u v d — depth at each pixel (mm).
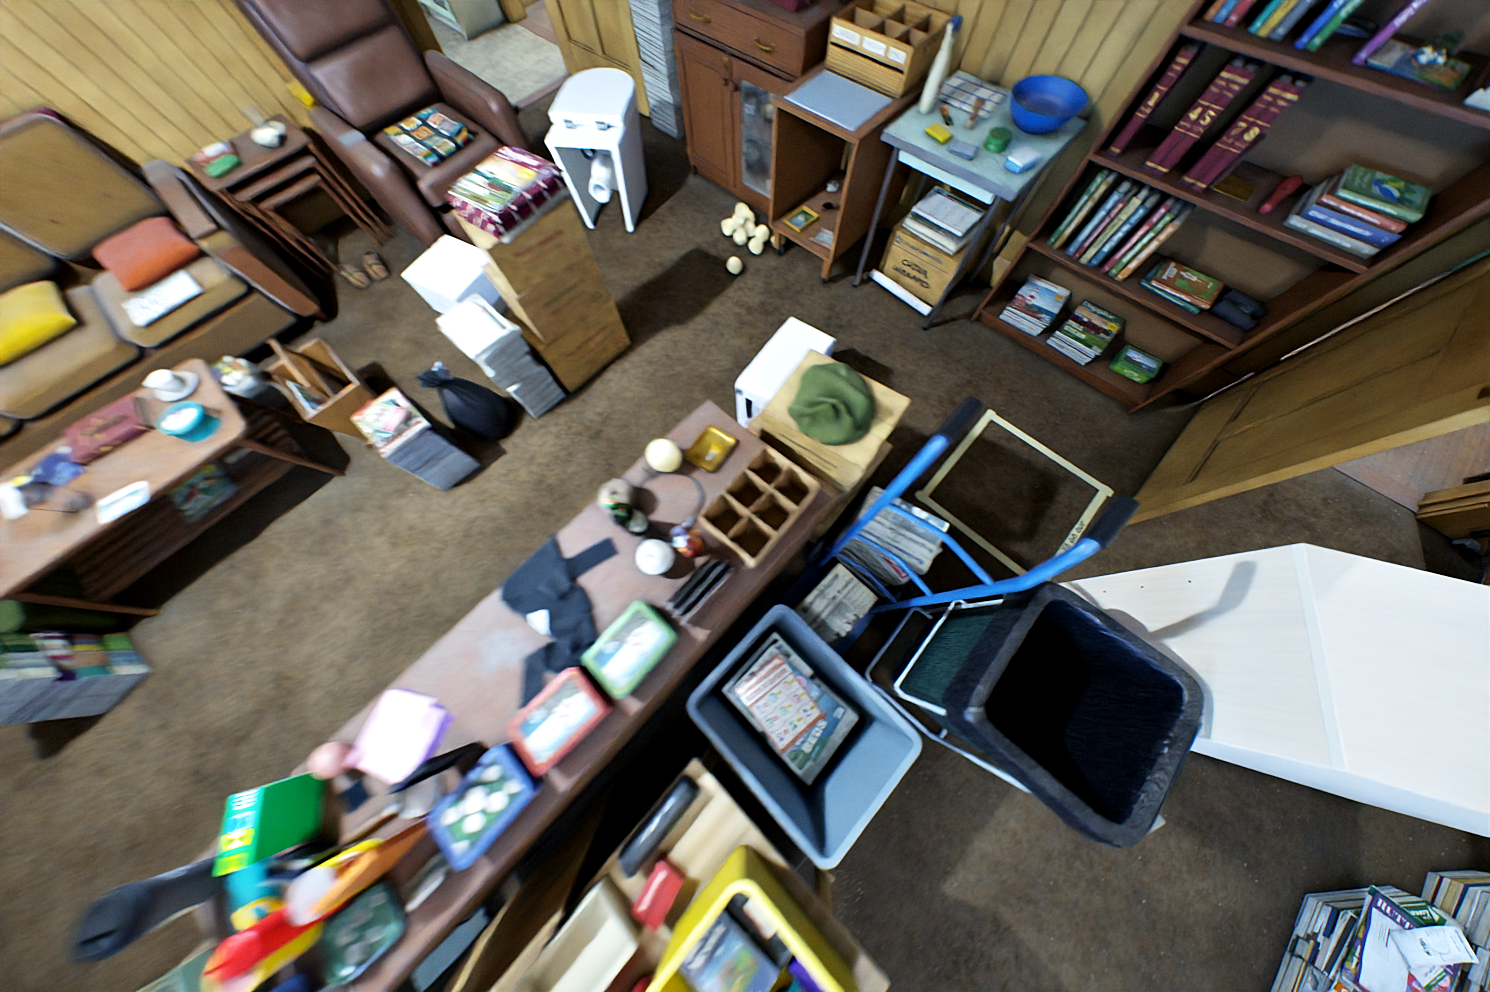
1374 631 691
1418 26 1014
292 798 758
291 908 665
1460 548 1601
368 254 2474
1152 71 1174
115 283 1881
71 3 1663
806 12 1650
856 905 1308
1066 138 1487
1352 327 1415
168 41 1857
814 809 1227
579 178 2347
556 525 1814
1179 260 1612
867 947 1271
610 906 856
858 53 1718
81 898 1399
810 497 919
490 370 1637
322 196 2515
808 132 1910
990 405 1940
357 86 2025
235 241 1843
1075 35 1410
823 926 879
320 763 774
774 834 1383
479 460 1948
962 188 1538
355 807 795
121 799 1501
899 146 1546
